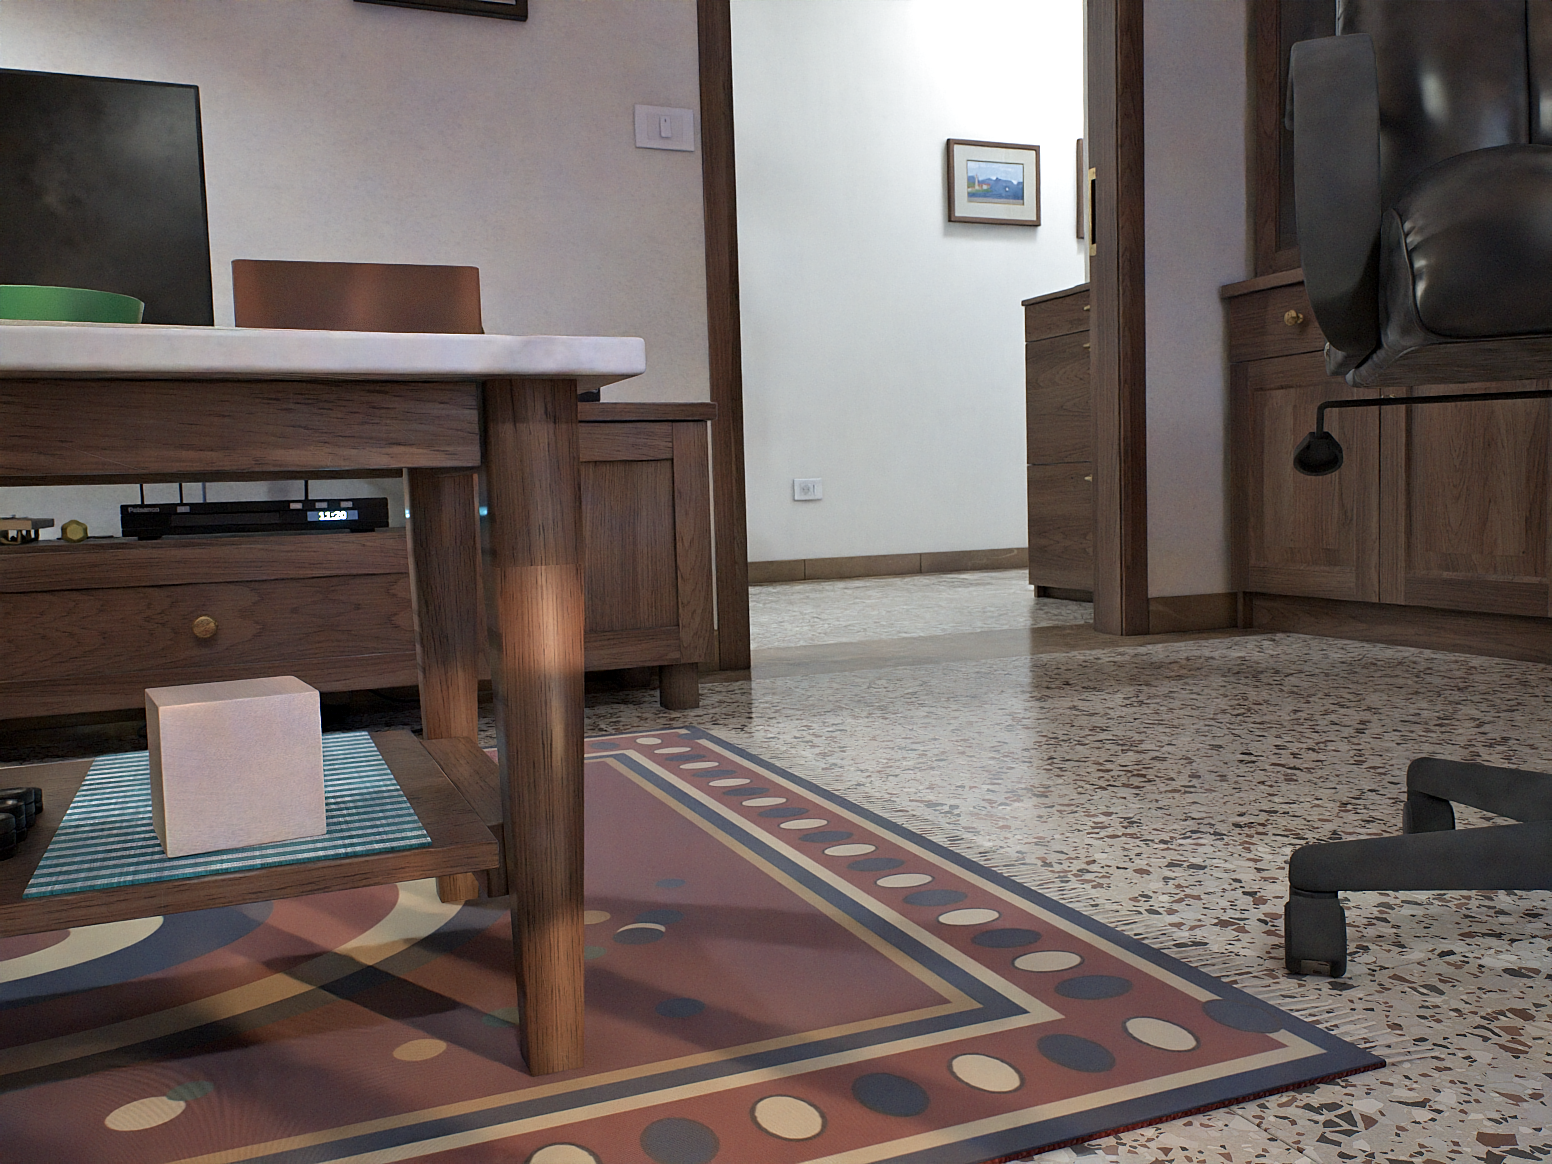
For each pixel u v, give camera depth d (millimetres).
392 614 1962
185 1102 792
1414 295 788
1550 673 2291
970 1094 769
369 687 1948
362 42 2315
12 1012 943
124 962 1037
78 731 2143
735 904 1131
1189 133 2994
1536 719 1882
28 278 1944
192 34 2214
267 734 786
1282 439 2895
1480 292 760
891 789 1561
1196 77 2992
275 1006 936
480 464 782
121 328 665
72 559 1792
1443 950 993
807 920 1084
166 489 2234
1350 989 923
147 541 1845
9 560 1764
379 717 2187
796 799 1503
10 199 1930
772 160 4953
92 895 709
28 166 1936
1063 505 3844
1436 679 2260
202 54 2221
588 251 2486
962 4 5221
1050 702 2138
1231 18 3020
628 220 2512
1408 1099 761
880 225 5137
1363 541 2703
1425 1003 896
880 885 1172
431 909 1143
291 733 793
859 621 3493
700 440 2122
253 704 781
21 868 761
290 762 793
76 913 706
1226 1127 734
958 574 5159
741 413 2613
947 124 5224
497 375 746
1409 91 1142
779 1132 731
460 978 978
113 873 737
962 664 2612
